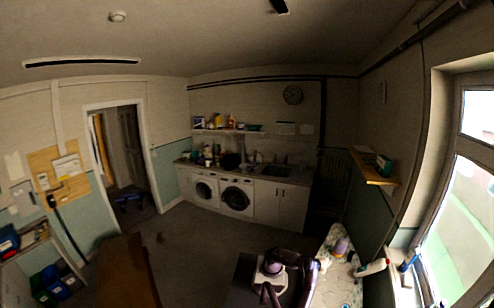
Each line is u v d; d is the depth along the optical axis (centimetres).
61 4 24.9
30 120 80.6
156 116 258.3
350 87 193.1
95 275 125.5
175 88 287.1
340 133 217.6
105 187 366.1
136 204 304.9
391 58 79.3
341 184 234.8
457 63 21.0
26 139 78.0
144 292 97.2
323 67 202.4
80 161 146.5
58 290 67.0
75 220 135.5
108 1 42.0
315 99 221.5
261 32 115.2
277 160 273.8
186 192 313.2
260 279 74.9
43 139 99.1
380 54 98.4
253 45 148.3
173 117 293.8
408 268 47.8
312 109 227.6
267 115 261.6
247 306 70.6
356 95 192.2
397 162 80.2
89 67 117.3
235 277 92.0
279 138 263.2
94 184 166.7
